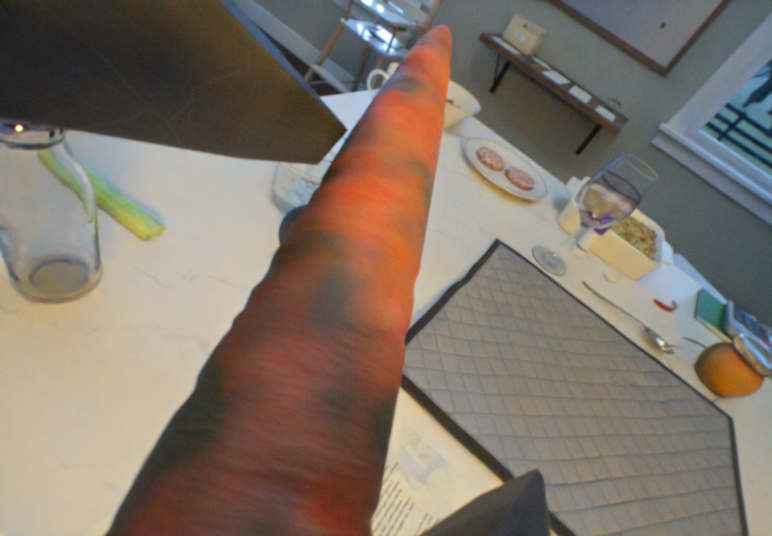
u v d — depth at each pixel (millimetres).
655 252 859
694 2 1868
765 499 545
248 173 541
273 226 495
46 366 300
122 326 342
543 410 474
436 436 398
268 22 3124
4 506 243
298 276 52
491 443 408
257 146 74
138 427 299
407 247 61
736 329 800
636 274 807
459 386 443
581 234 826
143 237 401
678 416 577
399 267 59
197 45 58
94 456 277
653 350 679
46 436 273
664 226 2324
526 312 589
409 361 434
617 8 2018
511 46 2144
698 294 919
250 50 61
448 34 103
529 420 455
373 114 74
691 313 840
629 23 2018
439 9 2460
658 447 516
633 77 2110
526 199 870
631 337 676
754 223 2105
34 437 270
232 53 60
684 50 1947
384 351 51
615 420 516
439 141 81
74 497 259
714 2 1834
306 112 72
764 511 528
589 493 423
